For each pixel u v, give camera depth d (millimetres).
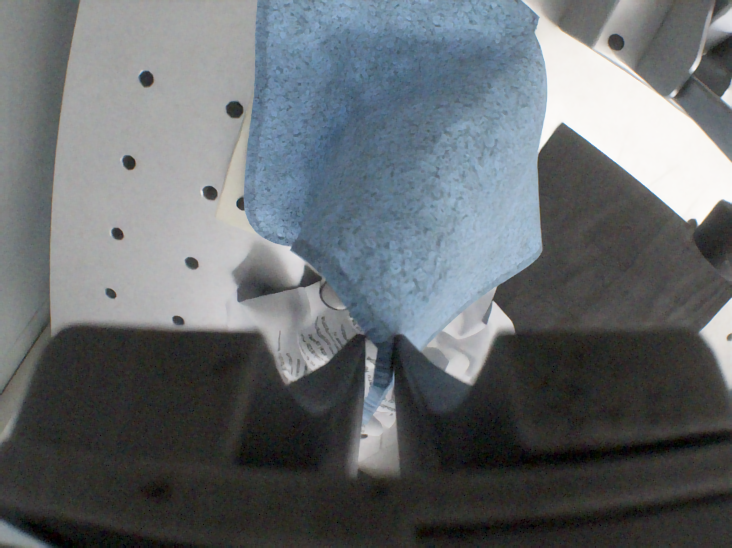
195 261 306
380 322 134
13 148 353
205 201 272
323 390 90
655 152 234
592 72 215
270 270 296
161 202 274
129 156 268
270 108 209
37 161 406
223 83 233
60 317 335
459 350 298
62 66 377
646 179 244
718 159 231
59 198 276
